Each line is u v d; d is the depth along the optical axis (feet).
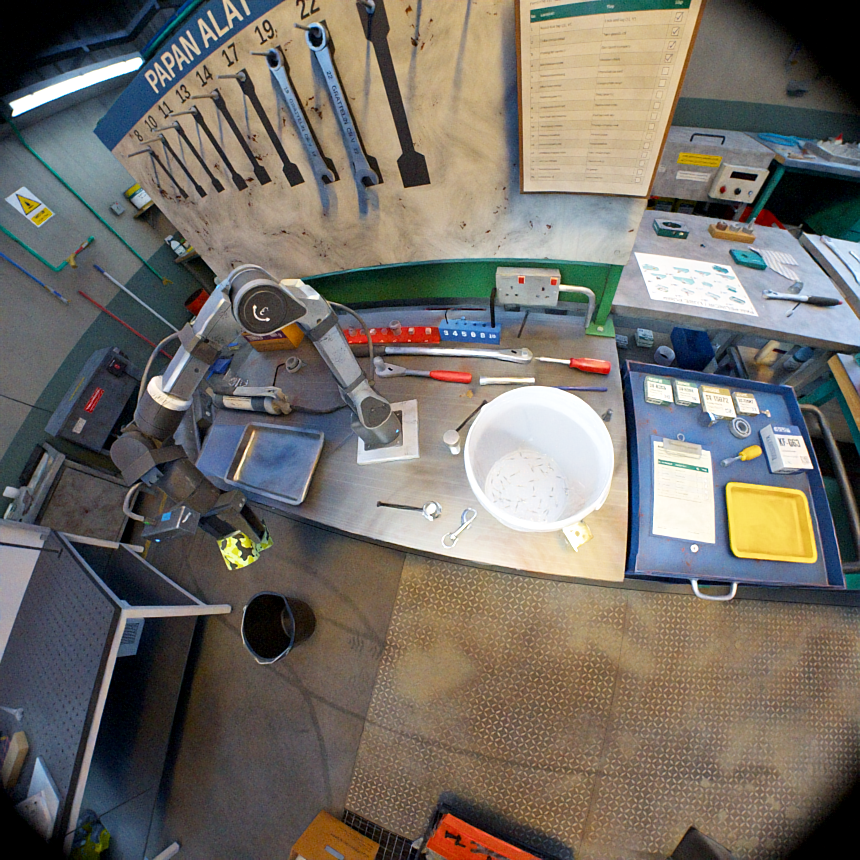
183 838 2.761
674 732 2.483
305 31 0.752
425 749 3.146
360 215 1.713
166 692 3.458
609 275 1.732
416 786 2.905
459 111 1.032
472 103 0.987
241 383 2.925
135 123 1.070
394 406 2.221
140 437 0.889
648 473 1.757
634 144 0.903
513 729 3.056
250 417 2.658
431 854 2.294
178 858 2.585
